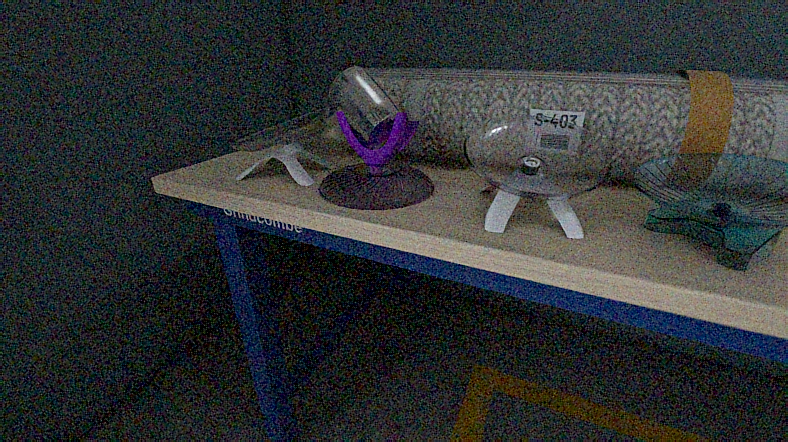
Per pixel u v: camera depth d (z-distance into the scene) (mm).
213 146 1223
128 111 951
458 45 1173
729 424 992
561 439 972
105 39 867
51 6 756
